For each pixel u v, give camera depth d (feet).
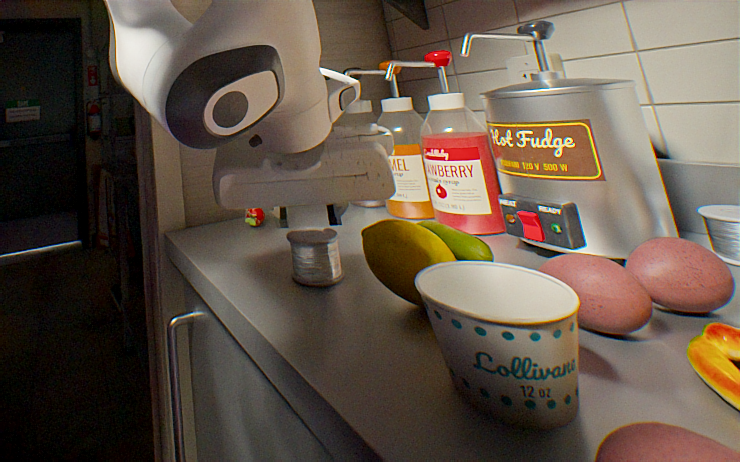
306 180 1.496
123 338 7.139
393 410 0.957
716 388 0.894
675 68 1.921
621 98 1.618
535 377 0.868
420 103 3.280
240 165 1.479
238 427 1.735
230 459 1.830
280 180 1.522
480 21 2.799
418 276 1.118
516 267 1.119
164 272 2.537
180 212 2.645
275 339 1.293
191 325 2.345
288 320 1.398
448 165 2.105
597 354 1.080
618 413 0.888
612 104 1.609
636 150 1.580
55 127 13.673
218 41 1.113
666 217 1.551
